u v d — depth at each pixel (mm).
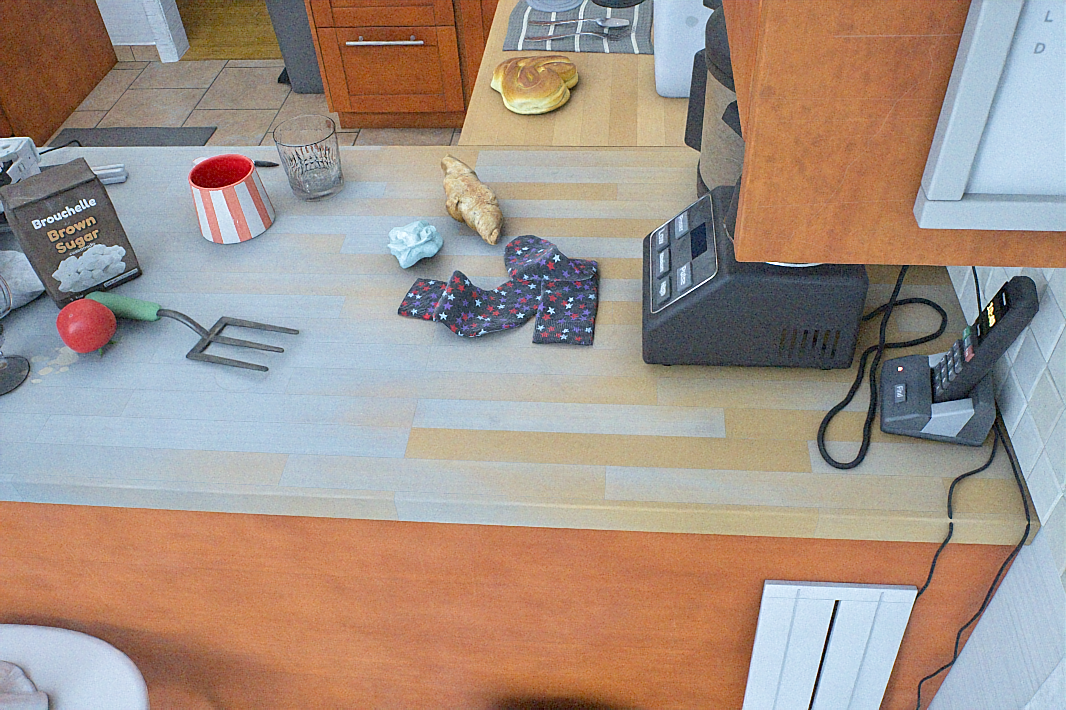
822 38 403
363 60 2950
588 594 1001
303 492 900
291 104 3375
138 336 1080
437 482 902
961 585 931
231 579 1046
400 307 1086
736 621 1016
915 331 1025
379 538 958
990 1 368
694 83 1168
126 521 979
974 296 1005
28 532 1014
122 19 3590
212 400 998
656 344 966
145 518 971
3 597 1131
